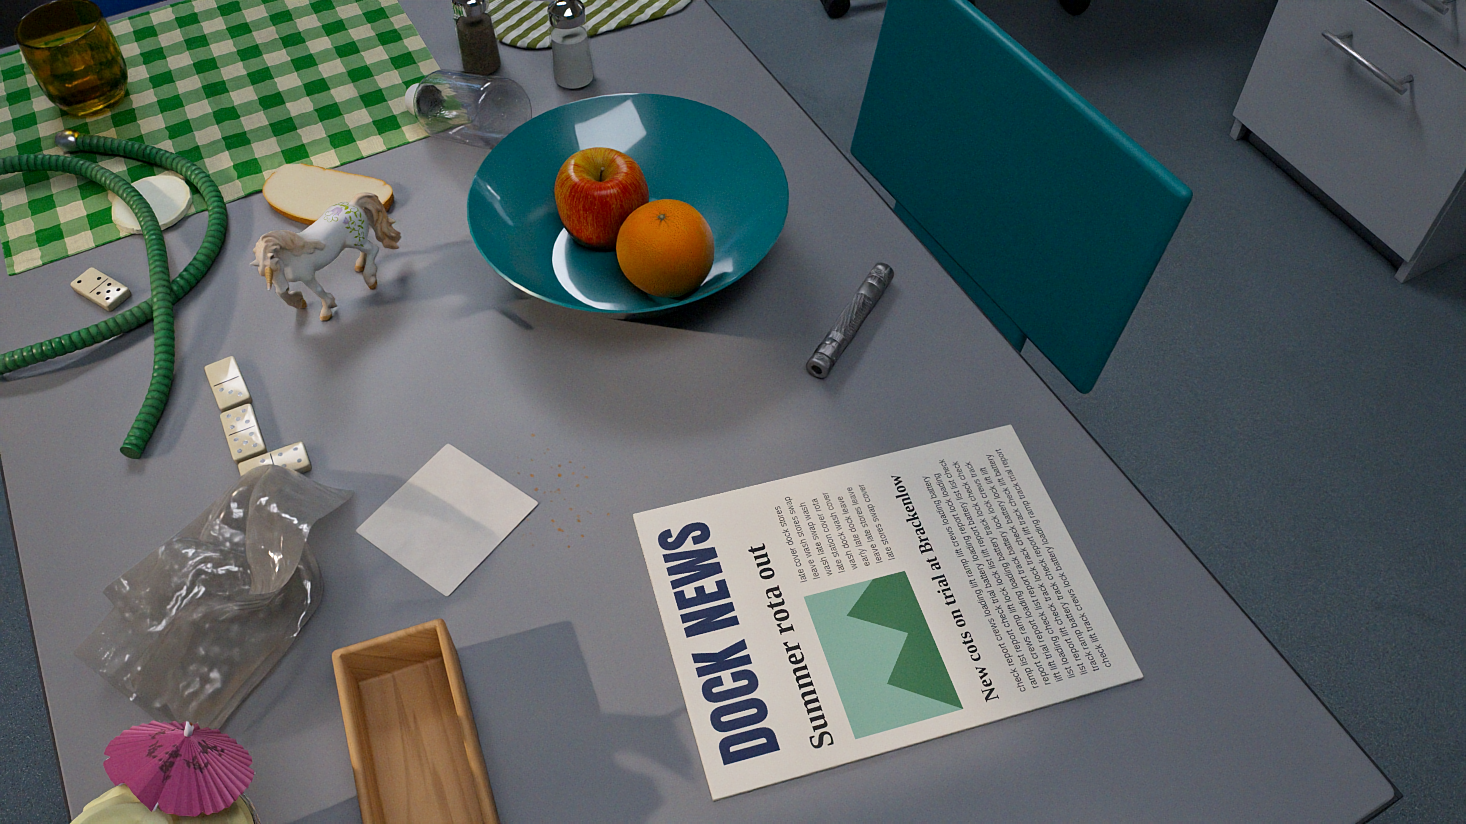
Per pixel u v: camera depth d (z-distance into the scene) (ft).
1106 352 3.507
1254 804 2.322
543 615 2.571
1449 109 5.758
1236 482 5.685
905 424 2.887
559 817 2.306
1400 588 5.335
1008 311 3.816
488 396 2.933
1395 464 5.752
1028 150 3.516
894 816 2.310
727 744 2.384
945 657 2.501
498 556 2.659
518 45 3.775
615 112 3.286
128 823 1.829
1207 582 2.625
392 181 3.406
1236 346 6.206
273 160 3.457
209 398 2.926
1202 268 6.549
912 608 2.571
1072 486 2.780
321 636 2.537
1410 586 5.341
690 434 2.866
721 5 8.020
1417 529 5.526
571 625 2.557
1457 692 5.025
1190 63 7.675
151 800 1.819
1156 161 3.149
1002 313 3.850
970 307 3.119
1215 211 6.827
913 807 2.321
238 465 2.774
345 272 3.187
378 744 2.372
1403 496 5.638
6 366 2.914
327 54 3.757
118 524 2.703
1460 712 4.970
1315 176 6.682
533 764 2.370
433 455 2.825
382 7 3.921
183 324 3.074
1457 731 4.918
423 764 2.348
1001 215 3.706
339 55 3.758
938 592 2.595
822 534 2.683
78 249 3.237
